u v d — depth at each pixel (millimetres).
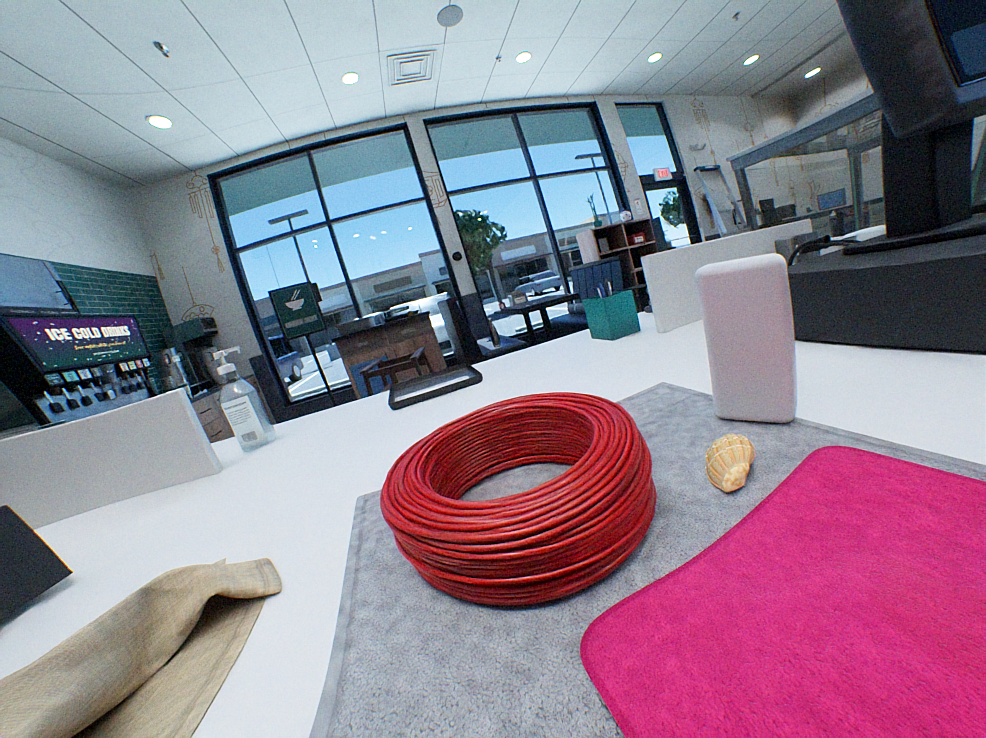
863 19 263
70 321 1591
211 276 3330
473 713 105
